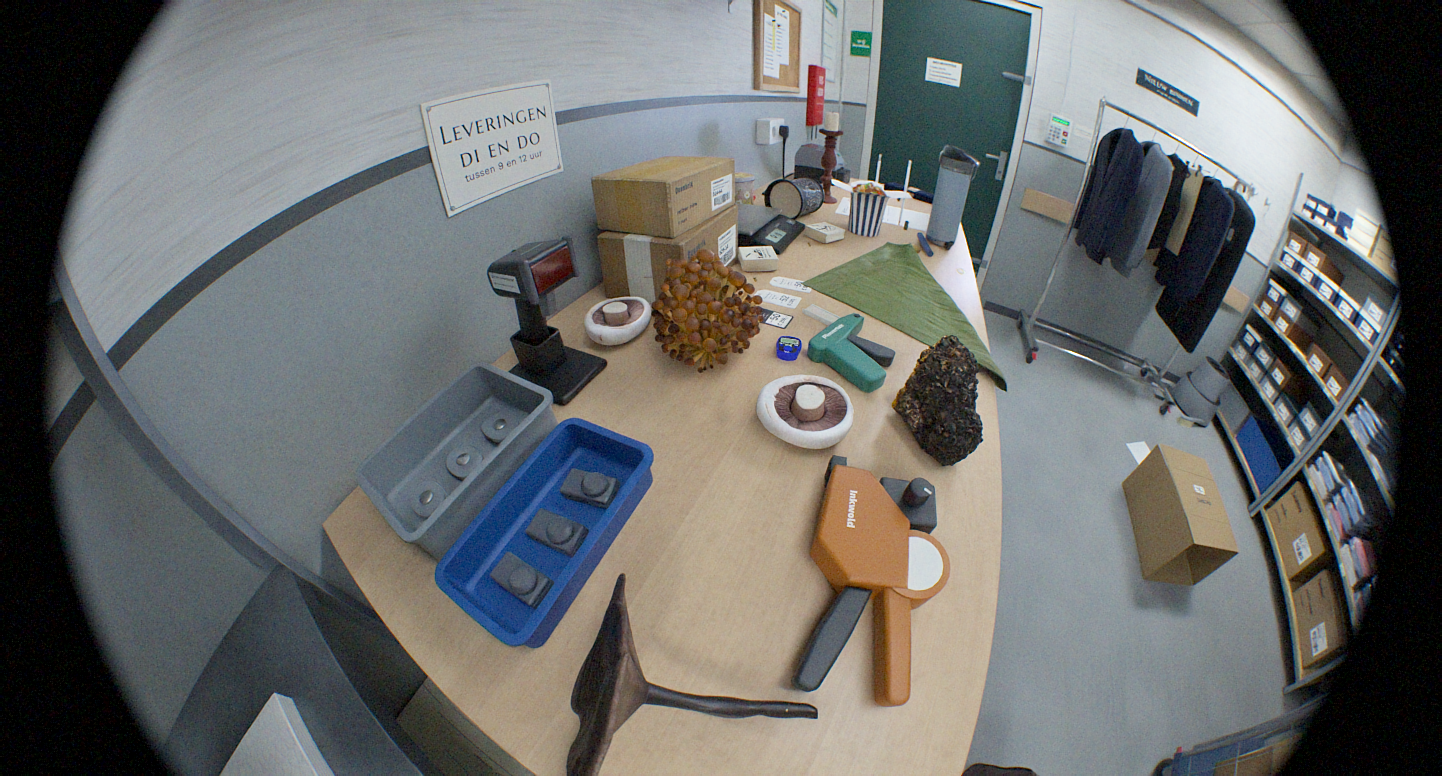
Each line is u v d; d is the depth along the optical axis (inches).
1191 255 42.93
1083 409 64.22
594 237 25.40
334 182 9.36
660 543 12.83
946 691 8.36
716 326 17.13
